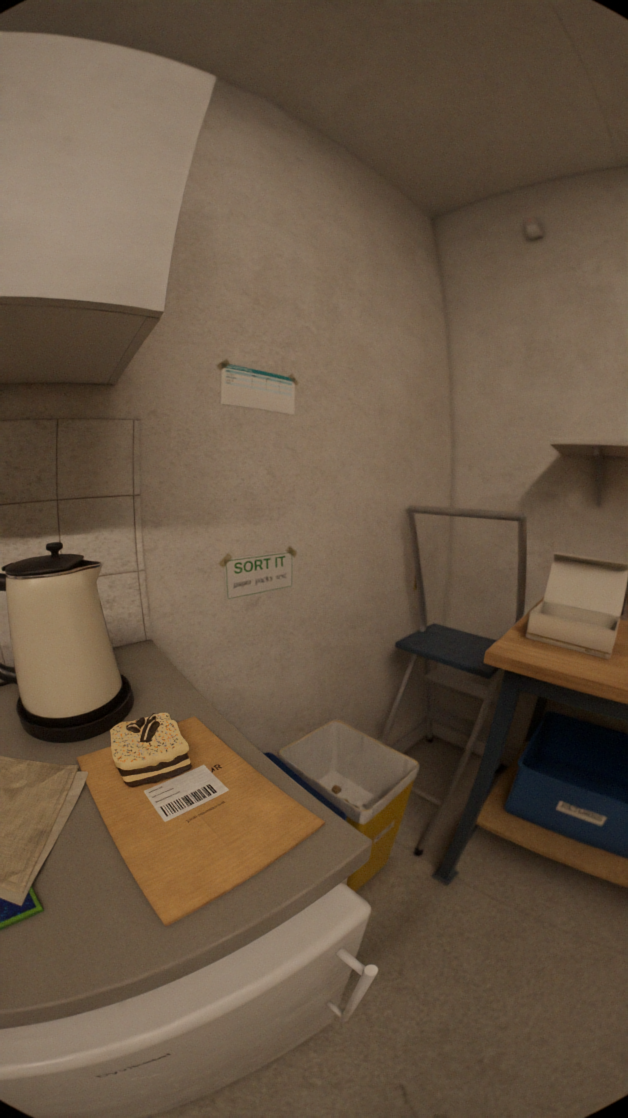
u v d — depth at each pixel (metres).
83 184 0.214
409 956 0.540
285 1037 0.205
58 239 0.226
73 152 0.183
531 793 0.781
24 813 0.215
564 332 0.944
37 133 0.137
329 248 0.840
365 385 1.015
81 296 0.268
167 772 0.306
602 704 0.507
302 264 0.791
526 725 1.248
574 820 0.663
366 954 0.564
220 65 0.358
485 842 0.917
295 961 0.159
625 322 0.752
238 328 0.714
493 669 0.920
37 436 0.485
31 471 0.489
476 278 1.144
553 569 0.786
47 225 0.211
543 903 0.600
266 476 0.832
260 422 0.798
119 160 0.225
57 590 0.347
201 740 0.381
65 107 0.135
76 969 0.093
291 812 0.278
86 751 0.333
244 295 0.704
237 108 0.501
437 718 1.408
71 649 0.356
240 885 0.198
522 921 0.563
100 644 0.399
